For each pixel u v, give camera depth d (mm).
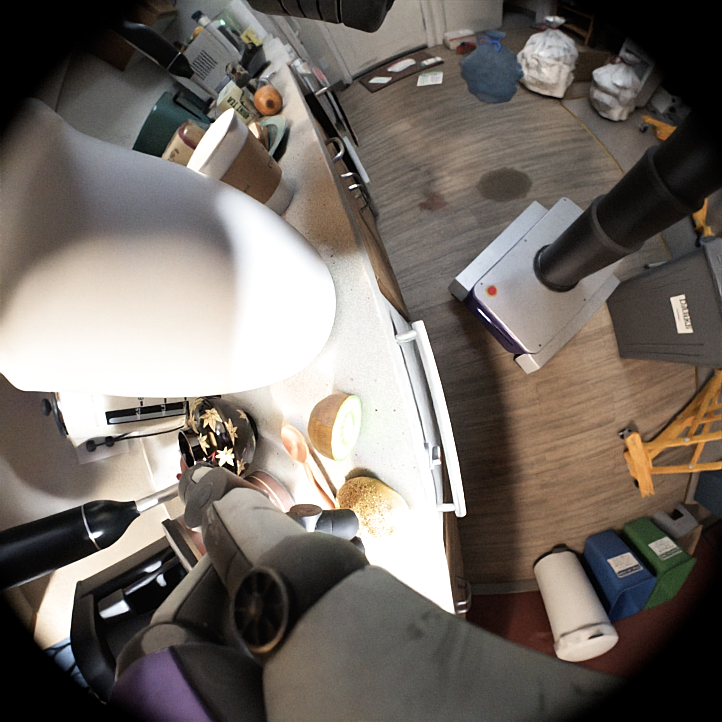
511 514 797
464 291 755
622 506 480
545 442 737
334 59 767
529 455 772
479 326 871
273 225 81
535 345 557
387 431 160
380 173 1016
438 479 447
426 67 716
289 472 216
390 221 1021
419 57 708
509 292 585
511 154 667
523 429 790
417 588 151
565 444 688
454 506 309
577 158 491
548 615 371
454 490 306
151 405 183
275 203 182
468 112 708
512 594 660
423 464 160
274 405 217
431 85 755
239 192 69
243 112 225
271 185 159
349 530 106
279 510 58
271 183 157
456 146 794
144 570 139
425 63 706
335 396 142
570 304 488
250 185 144
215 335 66
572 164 517
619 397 552
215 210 53
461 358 918
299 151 189
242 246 64
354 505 141
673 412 367
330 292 131
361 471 173
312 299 108
